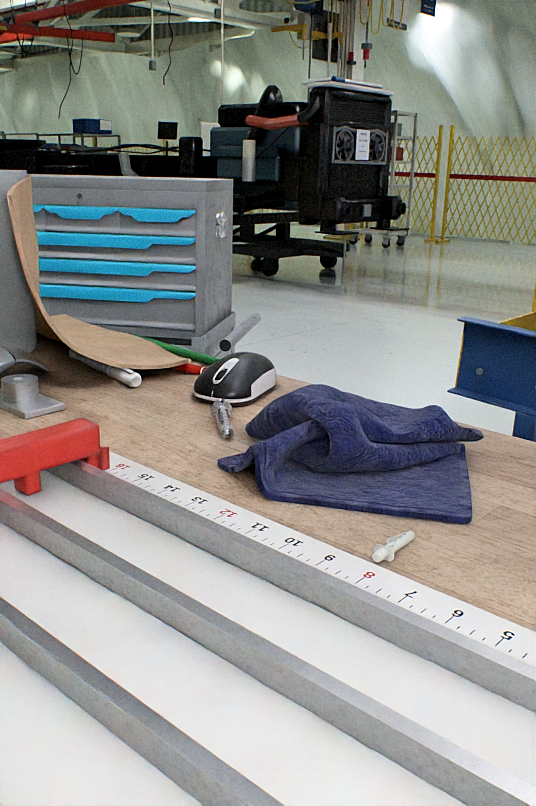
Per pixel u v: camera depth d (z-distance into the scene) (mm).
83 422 500
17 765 260
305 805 248
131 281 1784
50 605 356
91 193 1735
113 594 367
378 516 484
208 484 525
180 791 252
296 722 285
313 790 254
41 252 1807
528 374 1754
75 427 490
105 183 1722
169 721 284
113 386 745
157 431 625
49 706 290
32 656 309
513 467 569
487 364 1819
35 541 414
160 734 263
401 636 331
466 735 280
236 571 391
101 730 278
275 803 232
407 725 268
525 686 294
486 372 1825
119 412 669
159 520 434
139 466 522
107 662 317
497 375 1808
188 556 405
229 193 1893
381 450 520
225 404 651
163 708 291
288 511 488
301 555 408
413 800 250
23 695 295
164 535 427
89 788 252
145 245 1744
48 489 481
